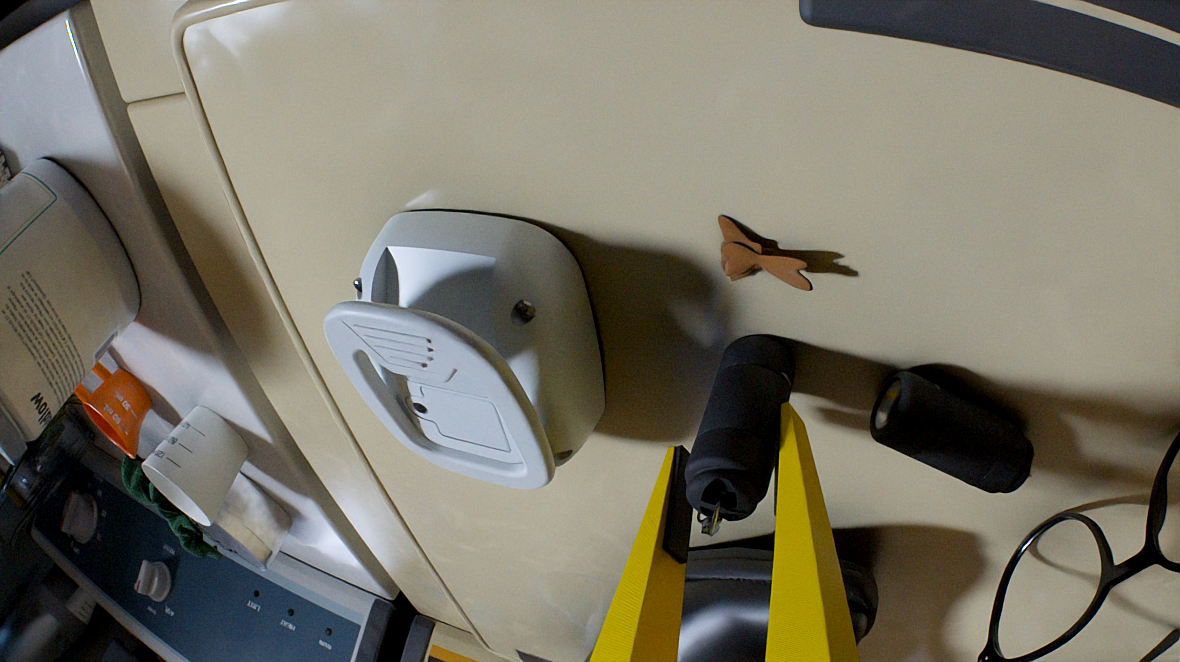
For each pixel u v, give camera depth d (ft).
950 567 0.728
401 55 0.495
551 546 1.006
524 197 0.560
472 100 0.507
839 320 0.540
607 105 0.475
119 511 2.177
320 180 0.624
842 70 0.398
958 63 0.364
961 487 0.626
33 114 0.839
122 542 2.109
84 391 1.347
